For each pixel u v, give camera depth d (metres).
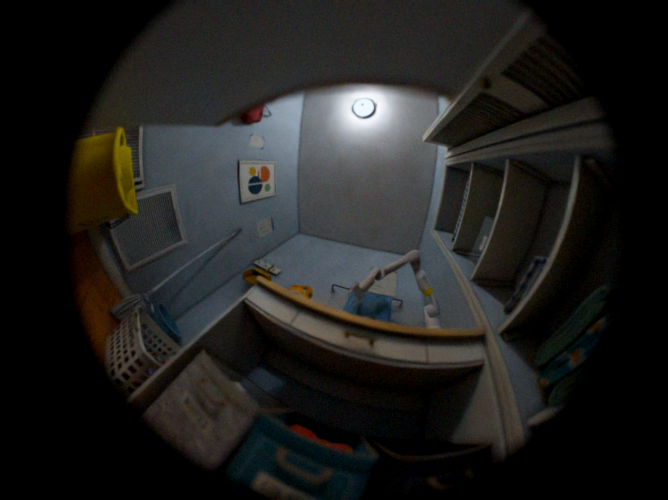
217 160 0.826
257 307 0.456
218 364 0.237
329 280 1.387
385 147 1.565
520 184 0.327
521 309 0.181
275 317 0.429
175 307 0.477
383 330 0.405
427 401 0.296
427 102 1.176
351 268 1.608
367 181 1.780
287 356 0.580
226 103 0.148
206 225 0.844
